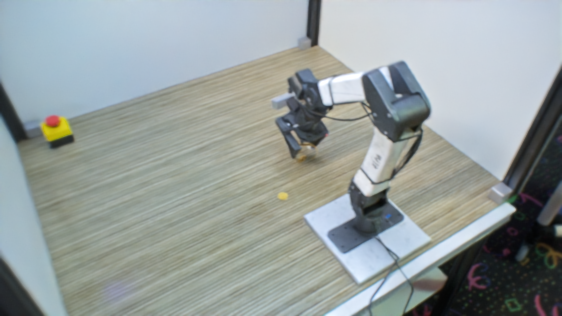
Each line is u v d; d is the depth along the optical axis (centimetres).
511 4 103.4
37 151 131.3
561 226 182.0
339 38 164.7
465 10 114.4
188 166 127.5
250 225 112.4
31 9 118.2
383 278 102.6
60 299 96.2
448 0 117.7
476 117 124.0
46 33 123.7
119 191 120.2
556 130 256.9
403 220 112.0
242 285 100.2
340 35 163.5
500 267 190.2
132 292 98.7
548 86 103.0
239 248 107.4
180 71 154.6
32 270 80.1
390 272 101.6
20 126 131.3
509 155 119.2
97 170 125.9
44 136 136.1
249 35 161.4
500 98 115.1
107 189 120.7
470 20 114.2
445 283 155.7
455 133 132.8
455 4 116.3
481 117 122.5
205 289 99.4
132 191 120.3
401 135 82.7
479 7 110.7
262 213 115.3
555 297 180.4
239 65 166.5
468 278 186.2
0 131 114.1
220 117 143.9
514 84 110.2
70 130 131.5
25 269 74.8
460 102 126.9
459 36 118.9
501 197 116.4
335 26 164.1
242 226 112.2
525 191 222.2
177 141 135.2
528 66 105.4
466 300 178.9
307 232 111.0
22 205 99.1
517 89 110.0
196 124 141.1
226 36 156.3
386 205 104.9
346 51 164.0
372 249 105.7
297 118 114.9
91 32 130.2
